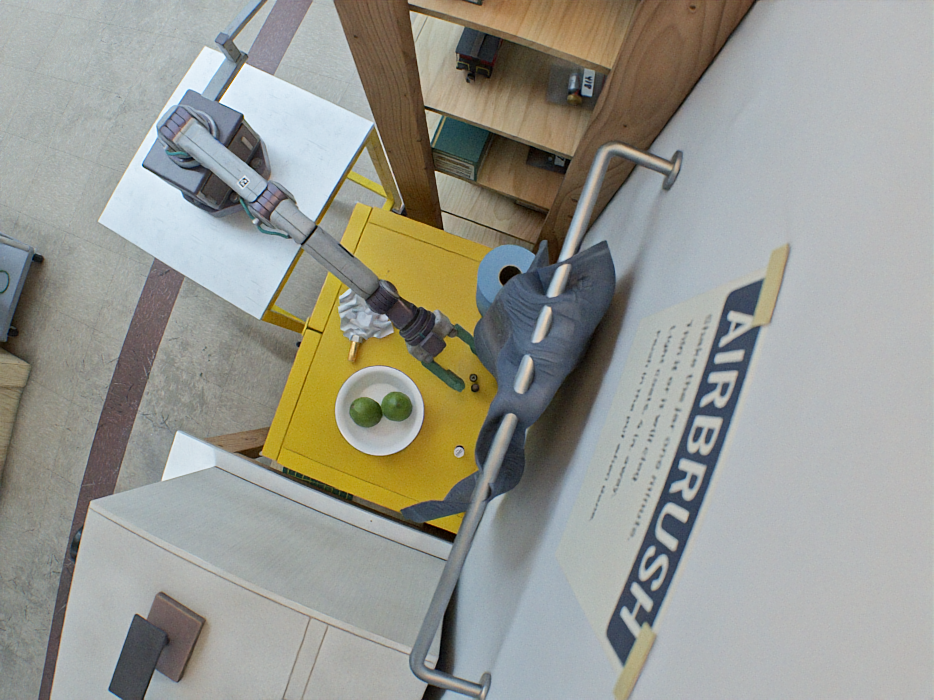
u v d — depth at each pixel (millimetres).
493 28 778
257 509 1193
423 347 1136
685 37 585
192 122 1128
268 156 1515
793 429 228
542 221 1794
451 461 1361
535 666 454
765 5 457
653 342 489
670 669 243
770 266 300
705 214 468
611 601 351
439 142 1319
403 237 1403
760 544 218
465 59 1085
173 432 2252
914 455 148
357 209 1413
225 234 1498
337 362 1379
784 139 338
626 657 292
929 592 121
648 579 311
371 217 1407
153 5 2411
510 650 562
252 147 1407
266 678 826
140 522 866
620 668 292
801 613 172
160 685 822
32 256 2171
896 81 214
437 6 780
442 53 1118
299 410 1369
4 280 2149
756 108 412
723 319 348
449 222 2180
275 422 1372
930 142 181
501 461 607
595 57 774
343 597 927
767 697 167
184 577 839
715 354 342
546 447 847
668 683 238
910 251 181
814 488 197
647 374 472
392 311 1135
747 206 373
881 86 227
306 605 842
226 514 1085
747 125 424
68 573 2196
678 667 237
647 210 729
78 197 2332
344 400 1339
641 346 523
